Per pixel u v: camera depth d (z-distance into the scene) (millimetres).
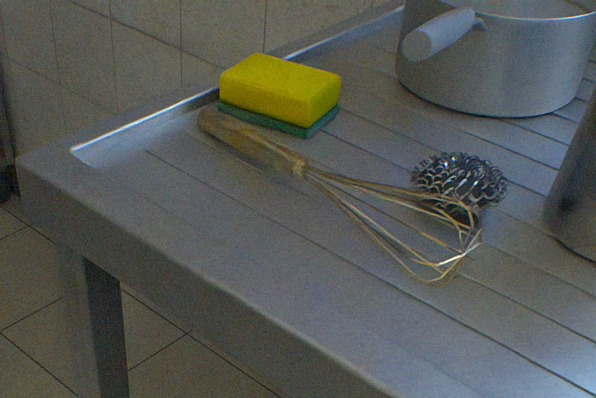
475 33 678
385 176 650
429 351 502
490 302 537
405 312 528
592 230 557
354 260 565
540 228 598
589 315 530
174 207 611
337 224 599
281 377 526
